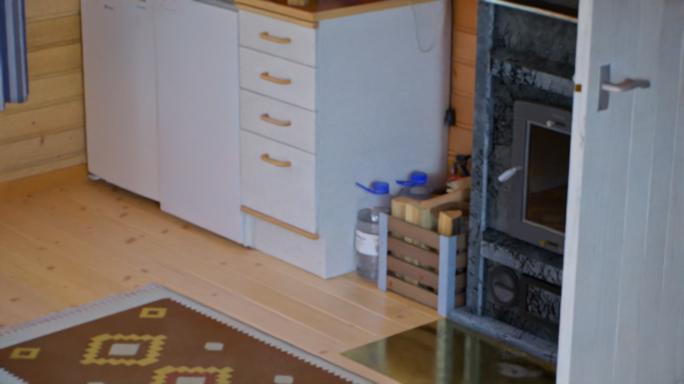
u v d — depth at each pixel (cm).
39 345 501.2
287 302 538.6
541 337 509.7
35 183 632.6
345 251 559.8
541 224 492.7
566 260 404.7
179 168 594.6
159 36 582.0
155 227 600.5
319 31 521.5
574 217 399.0
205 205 588.9
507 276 511.8
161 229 598.7
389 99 551.3
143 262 568.1
